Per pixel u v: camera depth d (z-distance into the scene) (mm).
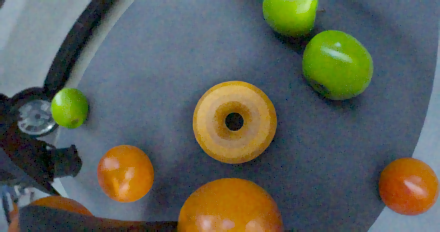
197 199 79
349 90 111
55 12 696
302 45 175
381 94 149
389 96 145
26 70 709
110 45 237
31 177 60
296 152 165
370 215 134
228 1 200
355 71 99
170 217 183
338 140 157
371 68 97
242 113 155
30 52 676
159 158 193
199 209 71
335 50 105
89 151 222
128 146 159
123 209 198
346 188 148
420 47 134
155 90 204
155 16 222
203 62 196
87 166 220
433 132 128
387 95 146
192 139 188
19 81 683
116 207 201
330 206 149
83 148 226
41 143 151
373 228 152
